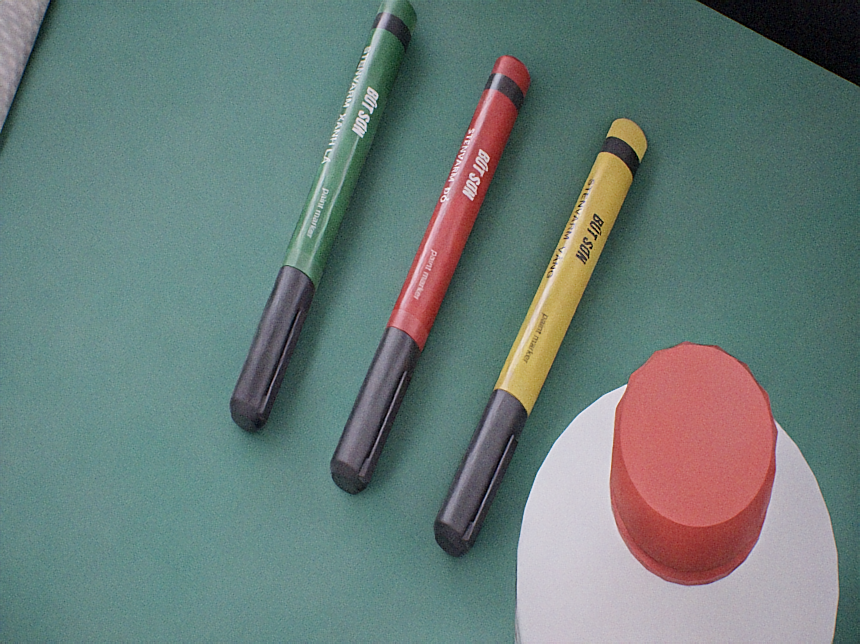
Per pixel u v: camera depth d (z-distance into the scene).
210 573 0.818
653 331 0.847
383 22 0.879
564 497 0.615
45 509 0.828
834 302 0.849
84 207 0.871
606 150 0.858
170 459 0.834
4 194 0.874
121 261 0.863
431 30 0.895
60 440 0.838
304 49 0.893
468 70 0.888
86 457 0.835
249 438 0.836
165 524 0.825
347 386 0.842
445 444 0.833
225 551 0.821
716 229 0.861
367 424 0.821
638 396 0.575
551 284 0.839
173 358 0.848
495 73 0.872
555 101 0.882
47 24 0.900
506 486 0.827
